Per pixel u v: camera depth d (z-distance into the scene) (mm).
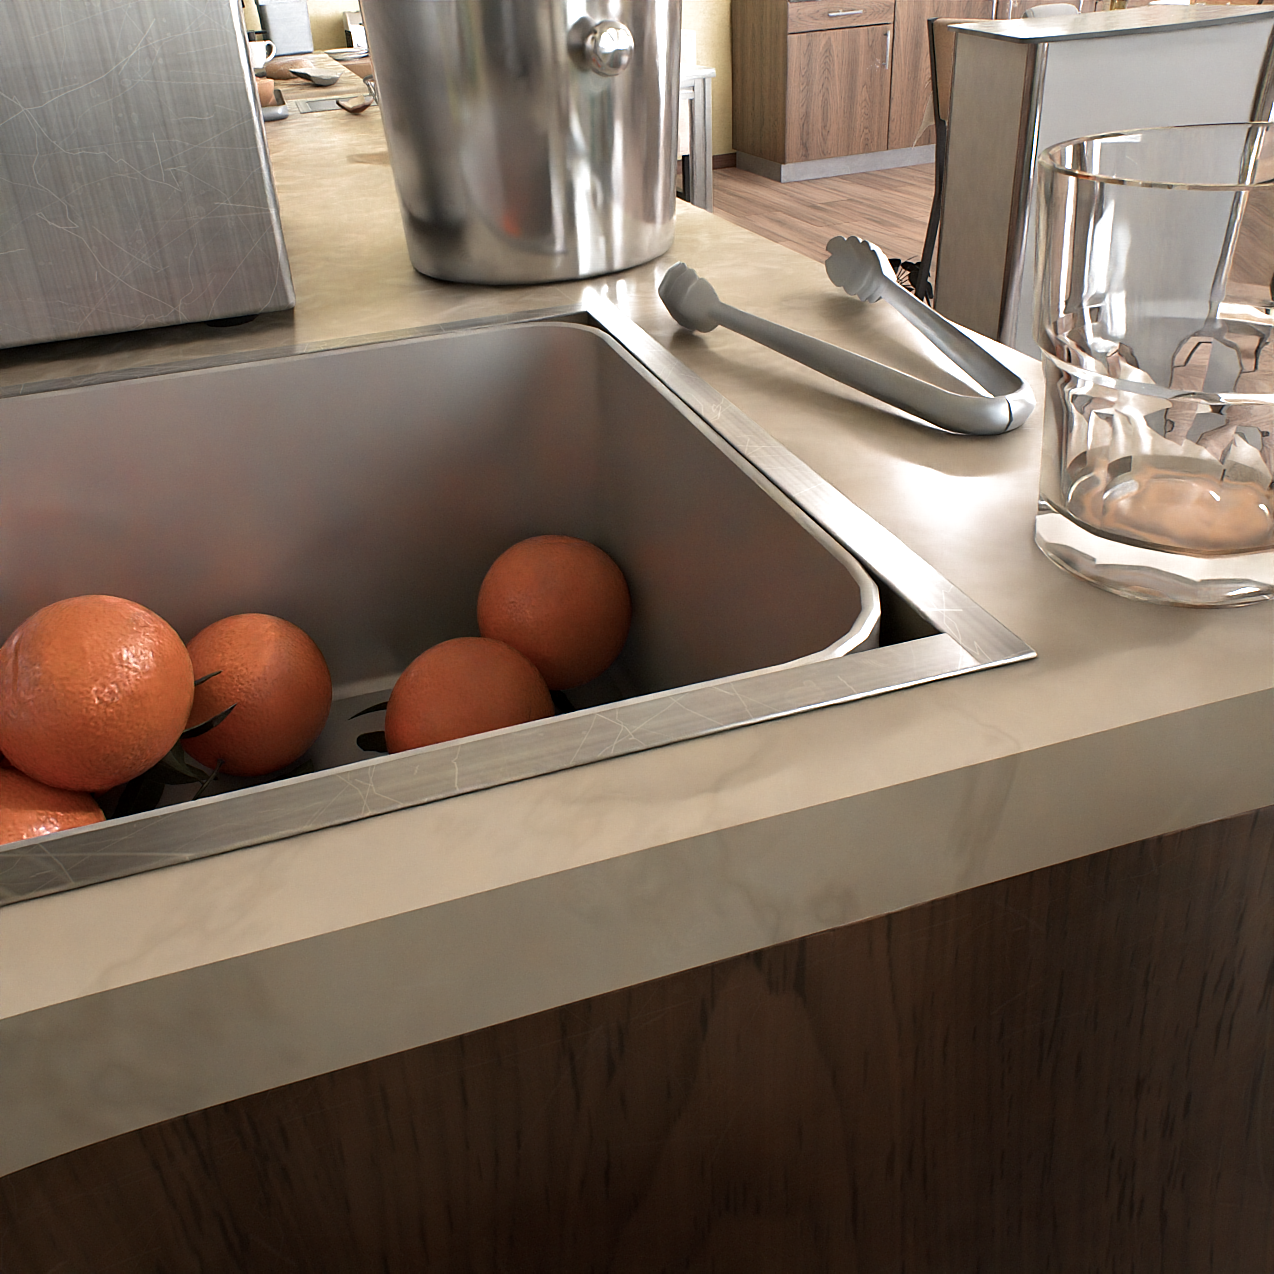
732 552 327
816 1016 207
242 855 183
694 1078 204
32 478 425
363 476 460
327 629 485
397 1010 177
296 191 801
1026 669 213
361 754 458
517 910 175
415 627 497
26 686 344
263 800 193
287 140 1085
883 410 338
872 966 205
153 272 447
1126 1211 263
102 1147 172
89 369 440
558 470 479
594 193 491
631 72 478
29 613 446
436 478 469
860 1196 235
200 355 446
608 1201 213
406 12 465
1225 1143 262
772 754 196
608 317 447
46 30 404
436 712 387
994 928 210
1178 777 206
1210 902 225
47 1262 178
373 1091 183
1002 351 377
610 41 446
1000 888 206
